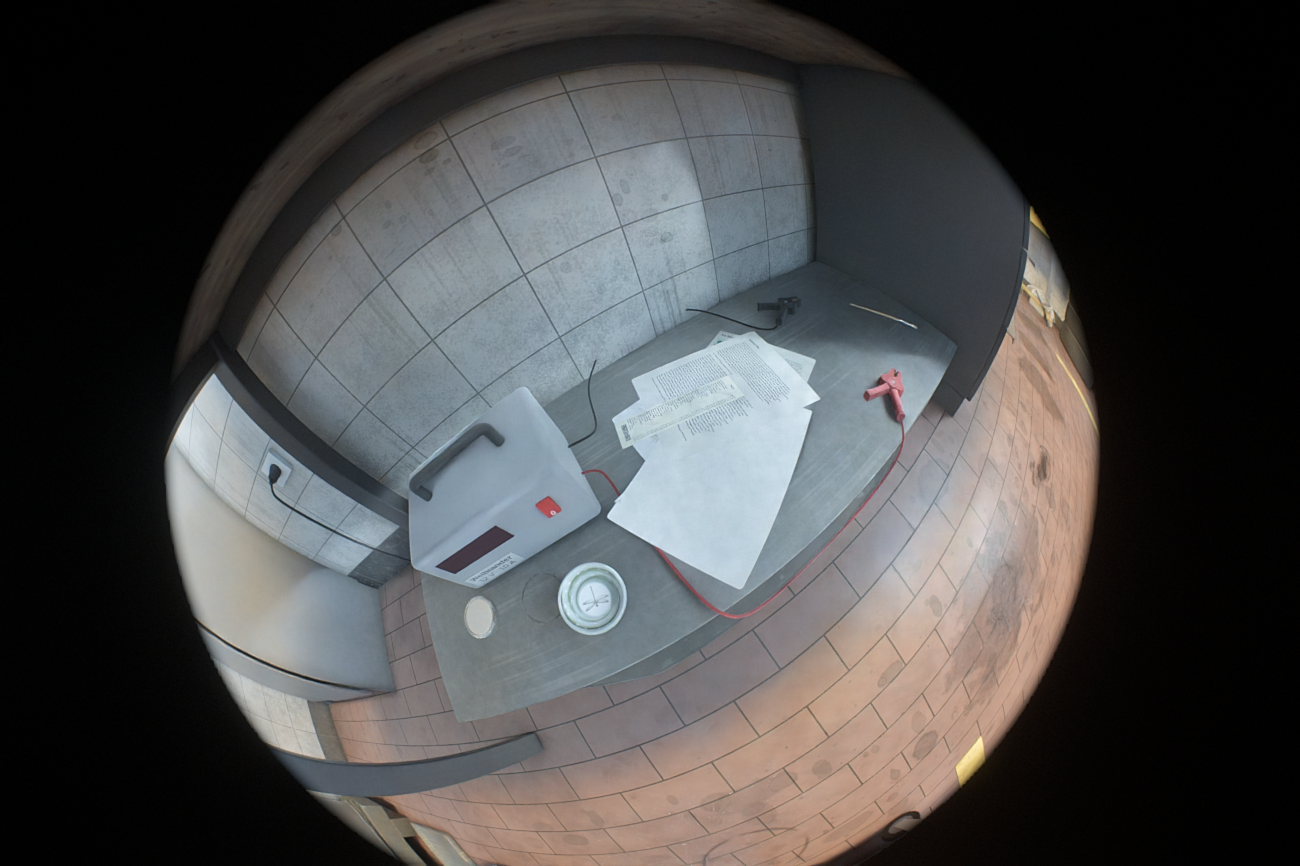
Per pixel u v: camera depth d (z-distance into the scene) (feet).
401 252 0.940
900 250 1.236
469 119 0.584
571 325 1.786
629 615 1.118
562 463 1.097
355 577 2.084
